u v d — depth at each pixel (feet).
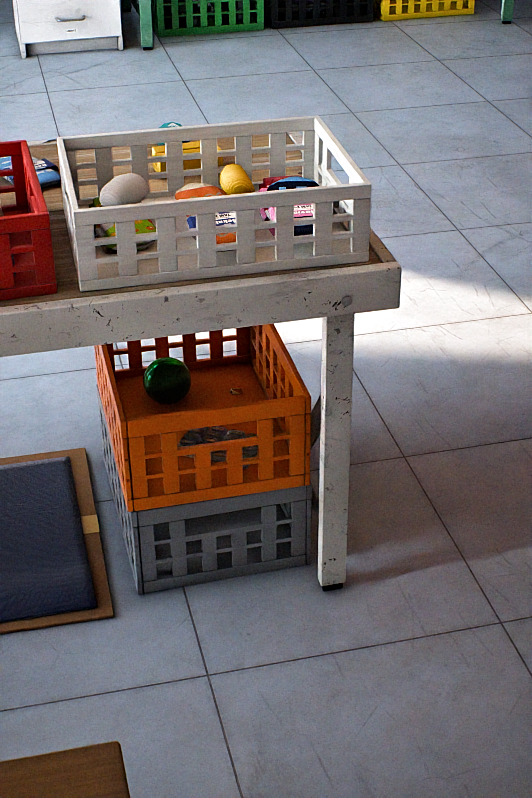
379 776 5.240
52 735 5.447
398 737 5.426
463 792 5.162
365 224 5.223
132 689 5.685
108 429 6.558
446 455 7.276
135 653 5.887
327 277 5.210
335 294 5.262
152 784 5.211
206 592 6.258
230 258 5.288
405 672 5.767
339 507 5.986
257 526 6.211
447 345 8.385
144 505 5.967
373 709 5.570
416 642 5.937
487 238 9.846
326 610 6.137
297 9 15.164
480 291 9.062
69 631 6.018
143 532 6.049
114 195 5.418
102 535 6.656
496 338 8.464
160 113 12.441
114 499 6.858
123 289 5.113
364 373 8.079
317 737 5.430
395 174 11.007
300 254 5.317
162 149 6.181
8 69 13.766
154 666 5.812
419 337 8.482
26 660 5.848
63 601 6.132
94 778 1.696
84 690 5.681
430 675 5.748
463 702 5.600
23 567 6.374
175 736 5.440
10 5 16.173
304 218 5.157
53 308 4.982
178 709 5.578
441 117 12.289
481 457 7.255
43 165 6.159
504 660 5.827
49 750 5.373
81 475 7.090
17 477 7.046
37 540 6.559
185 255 5.317
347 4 15.122
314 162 5.936
